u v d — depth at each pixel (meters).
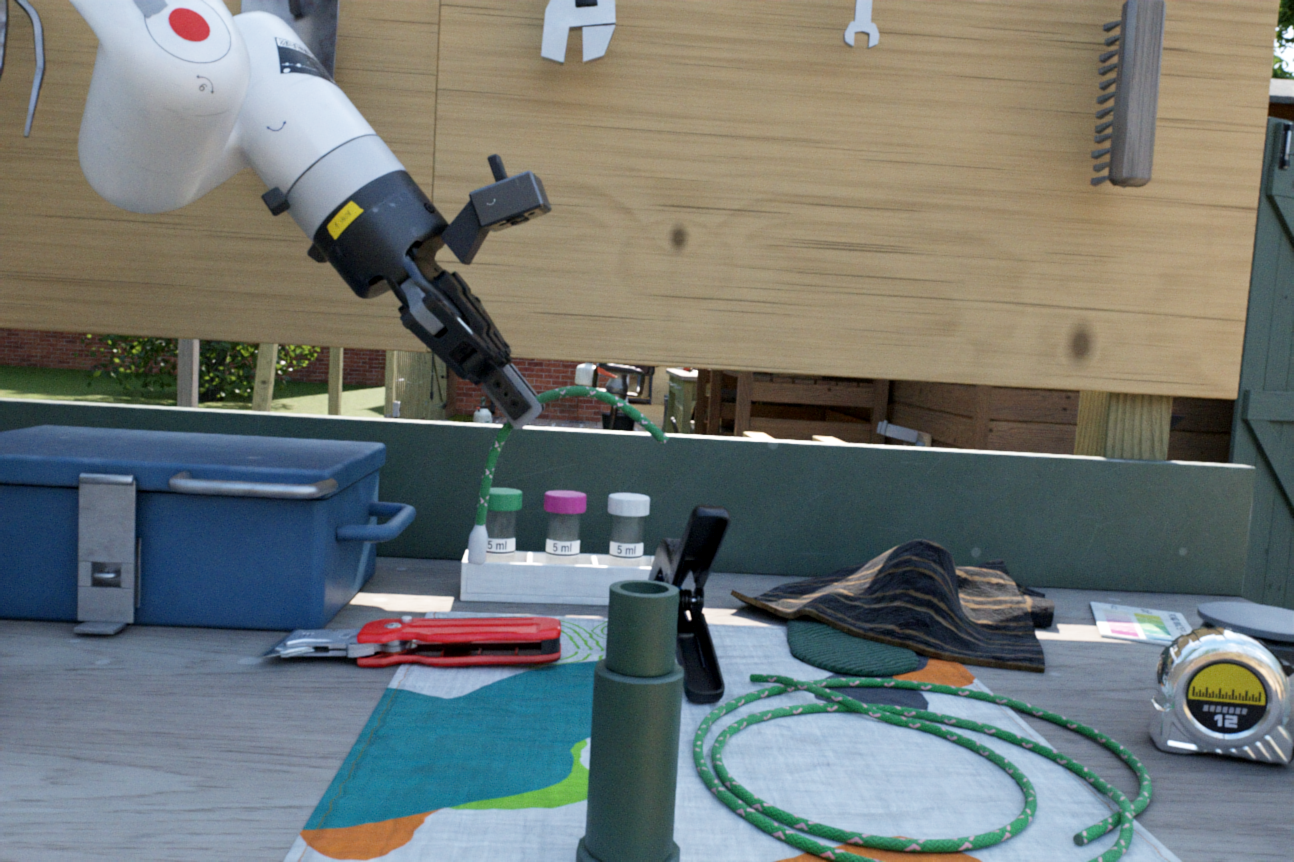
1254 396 3.470
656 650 0.371
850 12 0.883
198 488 0.607
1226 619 0.592
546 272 0.890
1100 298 0.917
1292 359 3.557
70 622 0.658
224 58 0.544
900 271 0.905
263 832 0.403
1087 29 0.895
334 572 0.690
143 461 0.642
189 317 0.878
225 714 0.520
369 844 0.396
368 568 0.798
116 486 0.636
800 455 0.907
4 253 0.866
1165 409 0.946
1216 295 0.922
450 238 0.645
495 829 0.414
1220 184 0.913
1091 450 0.972
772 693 0.591
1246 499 0.932
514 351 0.894
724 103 0.885
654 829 0.374
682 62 0.880
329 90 0.633
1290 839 0.450
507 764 0.478
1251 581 3.591
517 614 0.738
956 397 3.985
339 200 0.619
